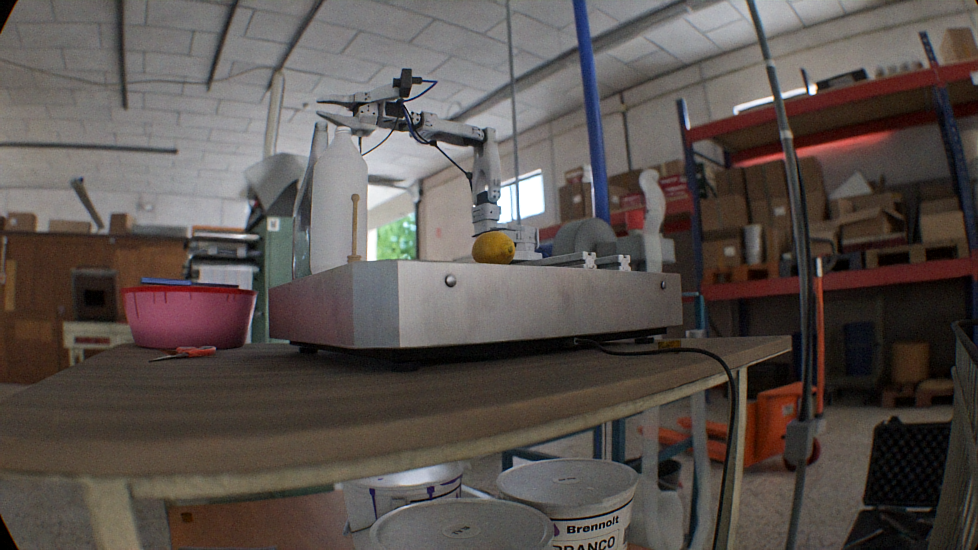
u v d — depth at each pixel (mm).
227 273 1929
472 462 3024
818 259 2152
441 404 316
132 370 426
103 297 4418
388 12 4524
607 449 3155
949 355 3119
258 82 5635
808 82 3523
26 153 5688
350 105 746
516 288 574
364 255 679
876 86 2934
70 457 145
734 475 673
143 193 9612
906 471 1172
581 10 1778
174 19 3797
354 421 258
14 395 199
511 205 8722
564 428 444
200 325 822
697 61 5581
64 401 218
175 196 10179
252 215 2243
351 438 242
